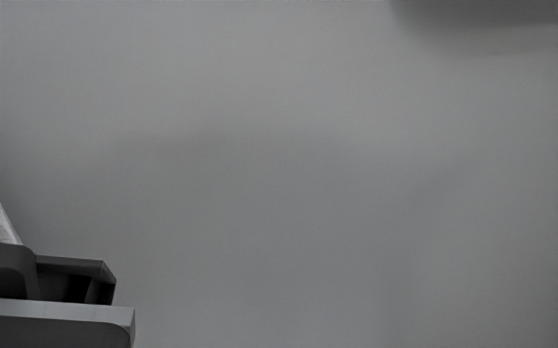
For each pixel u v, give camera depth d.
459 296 0.287
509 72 0.311
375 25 0.314
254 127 0.301
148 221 0.290
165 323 0.280
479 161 0.301
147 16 0.311
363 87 0.307
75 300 0.203
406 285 0.287
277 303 0.284
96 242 0.287
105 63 0.305
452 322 0.284
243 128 0.300
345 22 0.314
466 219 0.295
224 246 0.288
